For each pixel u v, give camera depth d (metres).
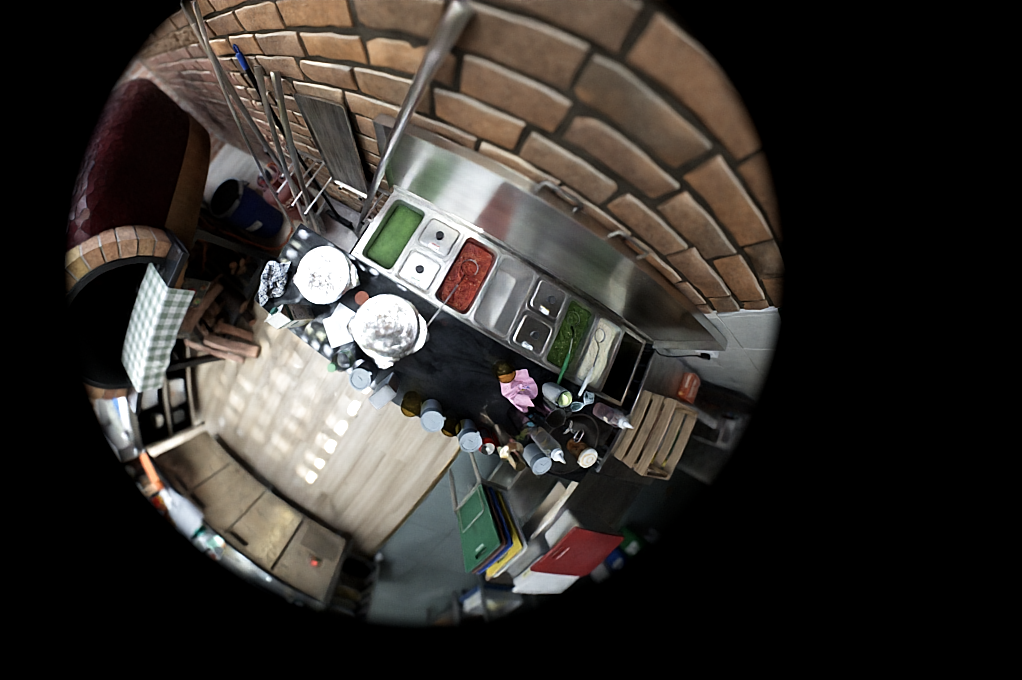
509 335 0.770
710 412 0.698
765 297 0.196
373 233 0.854
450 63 0.322
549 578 0.455
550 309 0.782
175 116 0.699
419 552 1.207
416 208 0.880
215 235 1.049
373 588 0.802
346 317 0.824
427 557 1.189
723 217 0.208
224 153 2.077
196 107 1.269
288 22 0.318
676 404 0.512
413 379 0.776
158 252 0.616
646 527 1.037
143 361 0.563
